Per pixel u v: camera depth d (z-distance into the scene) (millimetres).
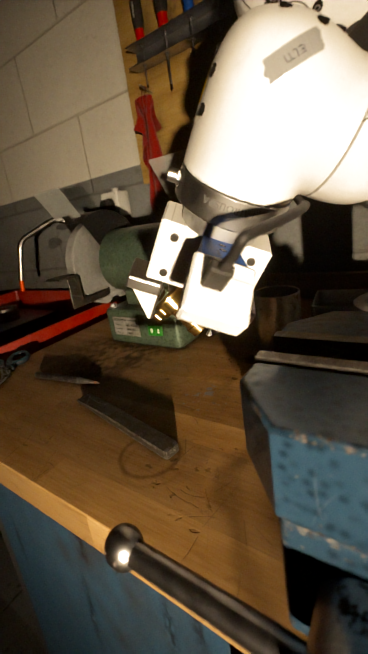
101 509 303
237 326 169
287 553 144
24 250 1487
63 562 492
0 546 1312
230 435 372
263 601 214
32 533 534
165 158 920
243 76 158
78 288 690
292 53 151
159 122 884
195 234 234
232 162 181
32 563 587
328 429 122
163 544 261
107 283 777
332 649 110
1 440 433
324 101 158
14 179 1366
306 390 148
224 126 174
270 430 129
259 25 152
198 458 346
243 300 173
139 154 964
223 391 462
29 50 1100
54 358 686
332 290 713
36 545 542
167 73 840
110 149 1039
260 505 280
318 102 159
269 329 523
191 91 820
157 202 926
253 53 154
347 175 179
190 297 168
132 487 322
